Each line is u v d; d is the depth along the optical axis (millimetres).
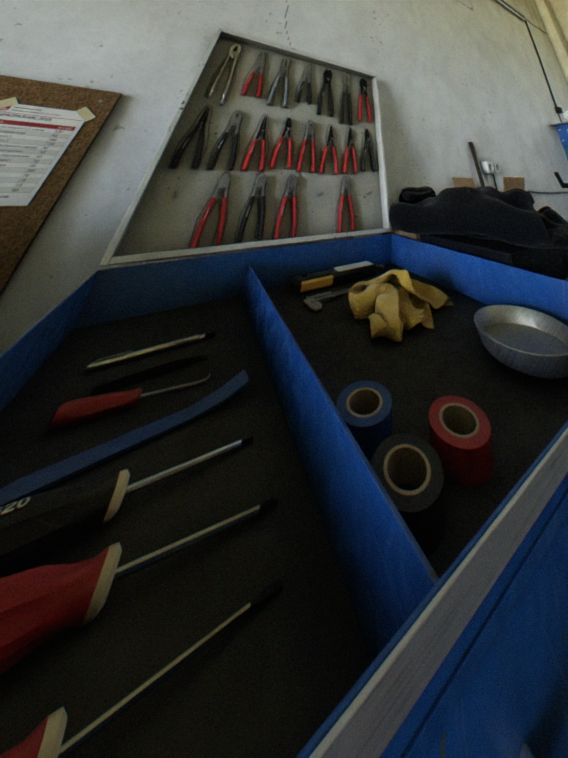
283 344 312
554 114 2574
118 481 186
